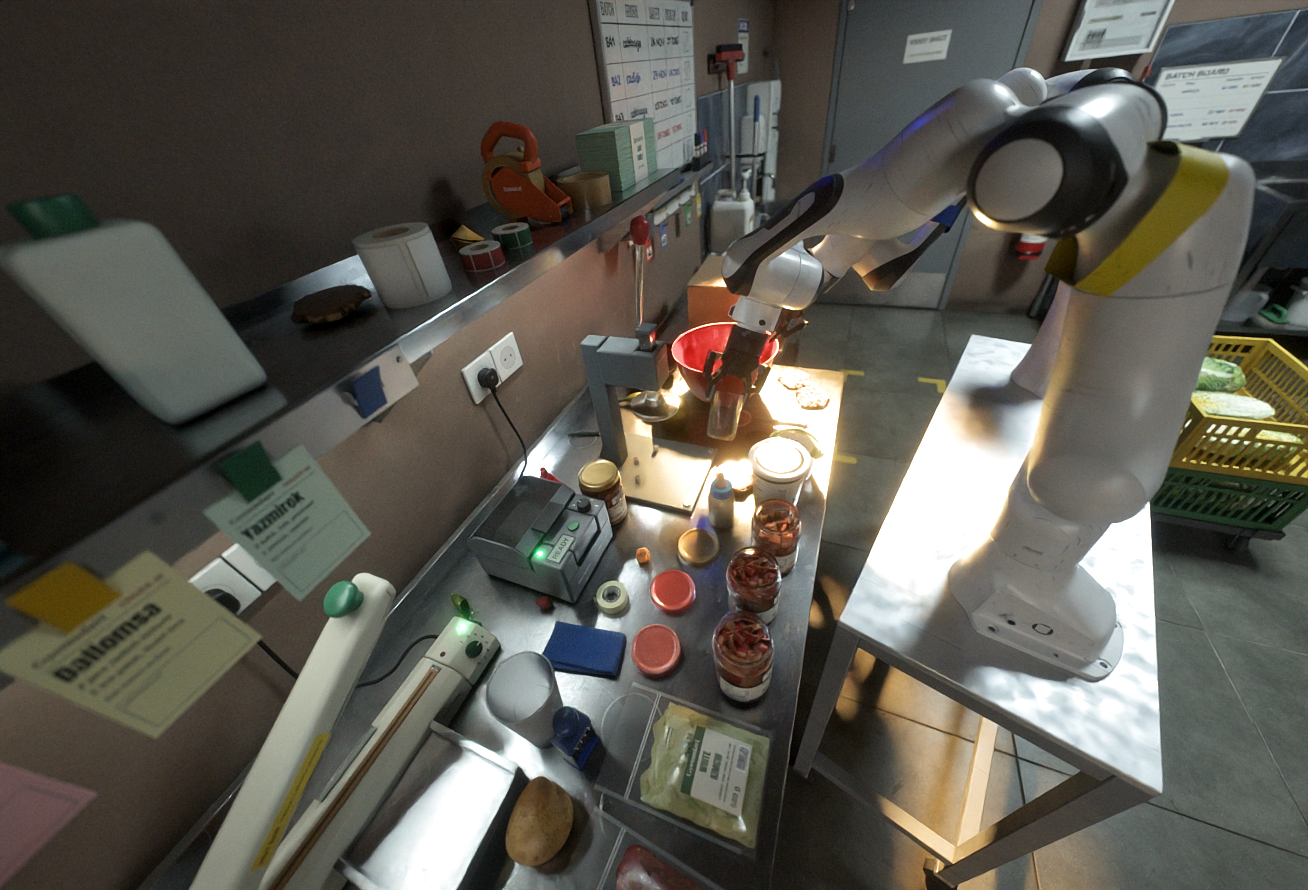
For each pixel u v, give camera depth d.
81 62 0.419
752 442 1.094
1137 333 0.433
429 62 0.735
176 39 0.472
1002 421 1.068
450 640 0.738
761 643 0.635
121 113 0.446
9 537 0.301
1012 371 1.203
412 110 0.721
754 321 0.878
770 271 0.748
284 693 0.685
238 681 0.624
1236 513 1.620
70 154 0.421
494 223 0.868
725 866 0.536
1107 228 0.420
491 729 0.679
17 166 0.396
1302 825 1.106
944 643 0.696
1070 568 0.617
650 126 1.056
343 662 0.523
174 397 0.377
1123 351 0.445
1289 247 2.172
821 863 1.146
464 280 0.618
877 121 2.827
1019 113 0.456
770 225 0.694
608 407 0.975
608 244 1.298
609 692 0.701
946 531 0.851
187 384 0.382
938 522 0.868
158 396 0.370
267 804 0.474
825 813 1.220
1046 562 0.613
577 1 1.047
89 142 0.430
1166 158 0.397
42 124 0.405
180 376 0.377
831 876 1.126
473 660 0.727
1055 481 0.488
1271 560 1.622
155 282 0.351
